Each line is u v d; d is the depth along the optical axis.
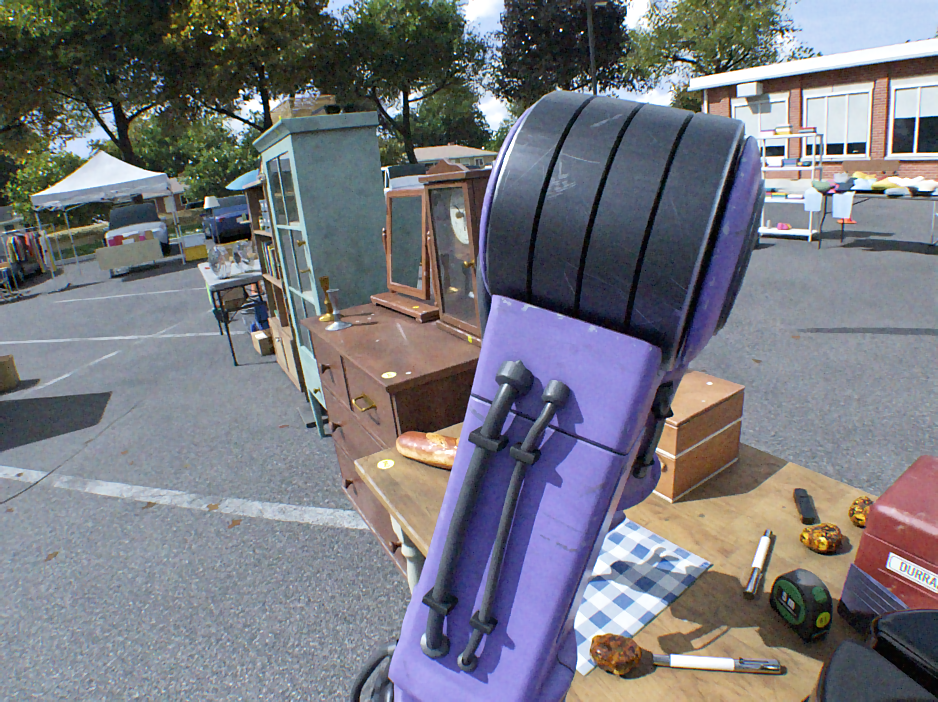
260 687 1.321
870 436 2.149
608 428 0.167
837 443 2.142
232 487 2.372
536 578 0.184
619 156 0.151
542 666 0.189
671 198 0.143
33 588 1.727
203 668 1.386
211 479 2.456
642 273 0.151
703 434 0.807
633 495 0.465
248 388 3.627
